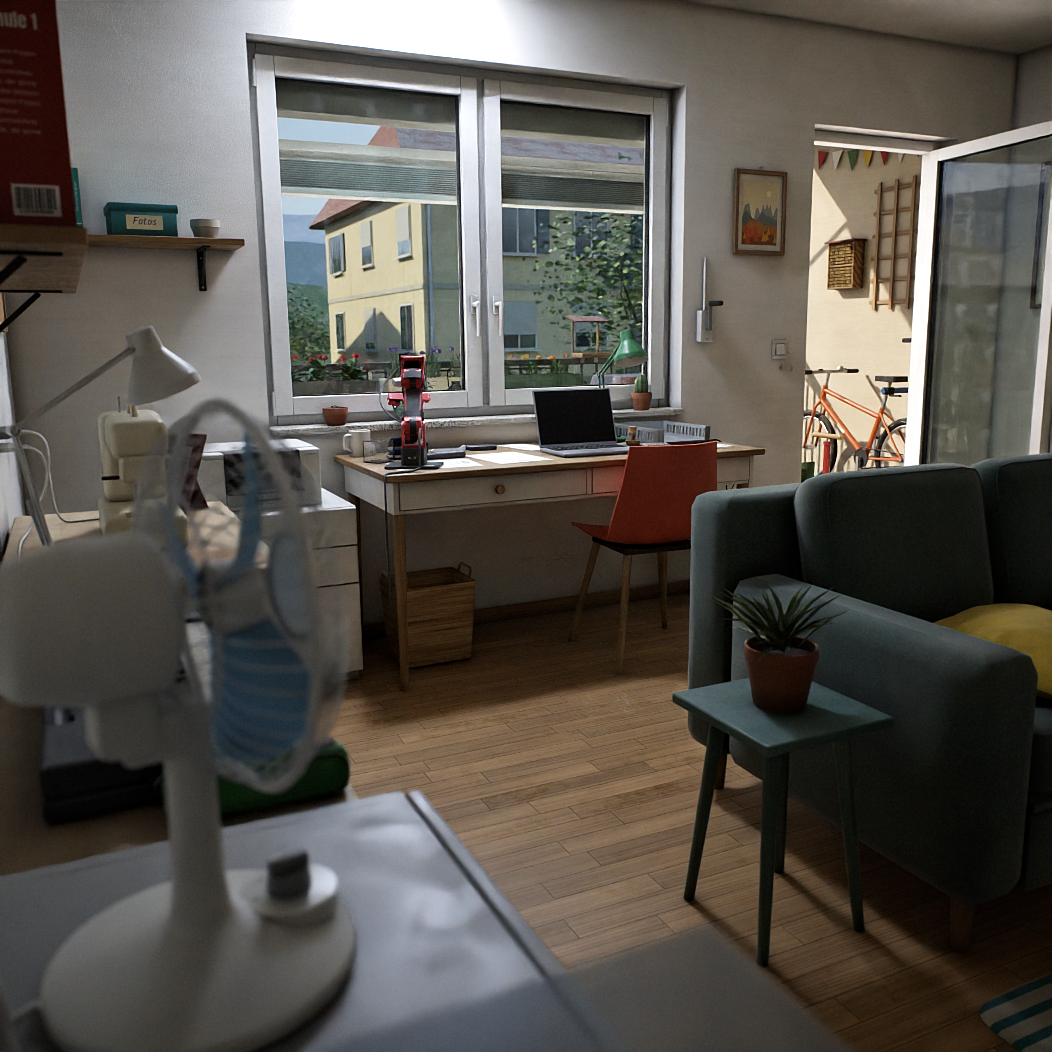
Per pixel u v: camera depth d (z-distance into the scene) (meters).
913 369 5.024
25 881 0.797
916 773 1.808
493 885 0.784
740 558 2.311
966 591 2.366
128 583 0.574
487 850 2.220
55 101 1.223
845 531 2.225
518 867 2.147
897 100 4.518
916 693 1.791
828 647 1.994
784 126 4.272
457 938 0.713
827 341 6.722
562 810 2.404
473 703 3.123
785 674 1.803
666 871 2.123
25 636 0.544
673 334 4.273
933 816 1.781
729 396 4.377
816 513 2.245
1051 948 1.839
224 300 3.389
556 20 3.746
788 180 4.327
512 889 2.061
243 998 0.617
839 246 6.425
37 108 1.216
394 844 0.847
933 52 4.564
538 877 2.106
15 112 1.207
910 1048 1.586
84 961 0.656
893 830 1.874
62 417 3.229
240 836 0.865
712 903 2.000
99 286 3.214
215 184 3.317
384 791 2.519
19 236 1.161
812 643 1.871
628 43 3.890
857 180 6.344
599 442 3.730
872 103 4.459
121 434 1.896
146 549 0.595
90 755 1.026
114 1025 0.599
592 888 2.061
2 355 2.809
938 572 2.334
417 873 0.801
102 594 0.564
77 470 3.274
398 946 0.704
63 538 2.120
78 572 0.565
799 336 4.492
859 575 2.228
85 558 0.574
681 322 4.210
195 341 3.370
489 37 3.644
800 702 1.833
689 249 4.164
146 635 0.575
